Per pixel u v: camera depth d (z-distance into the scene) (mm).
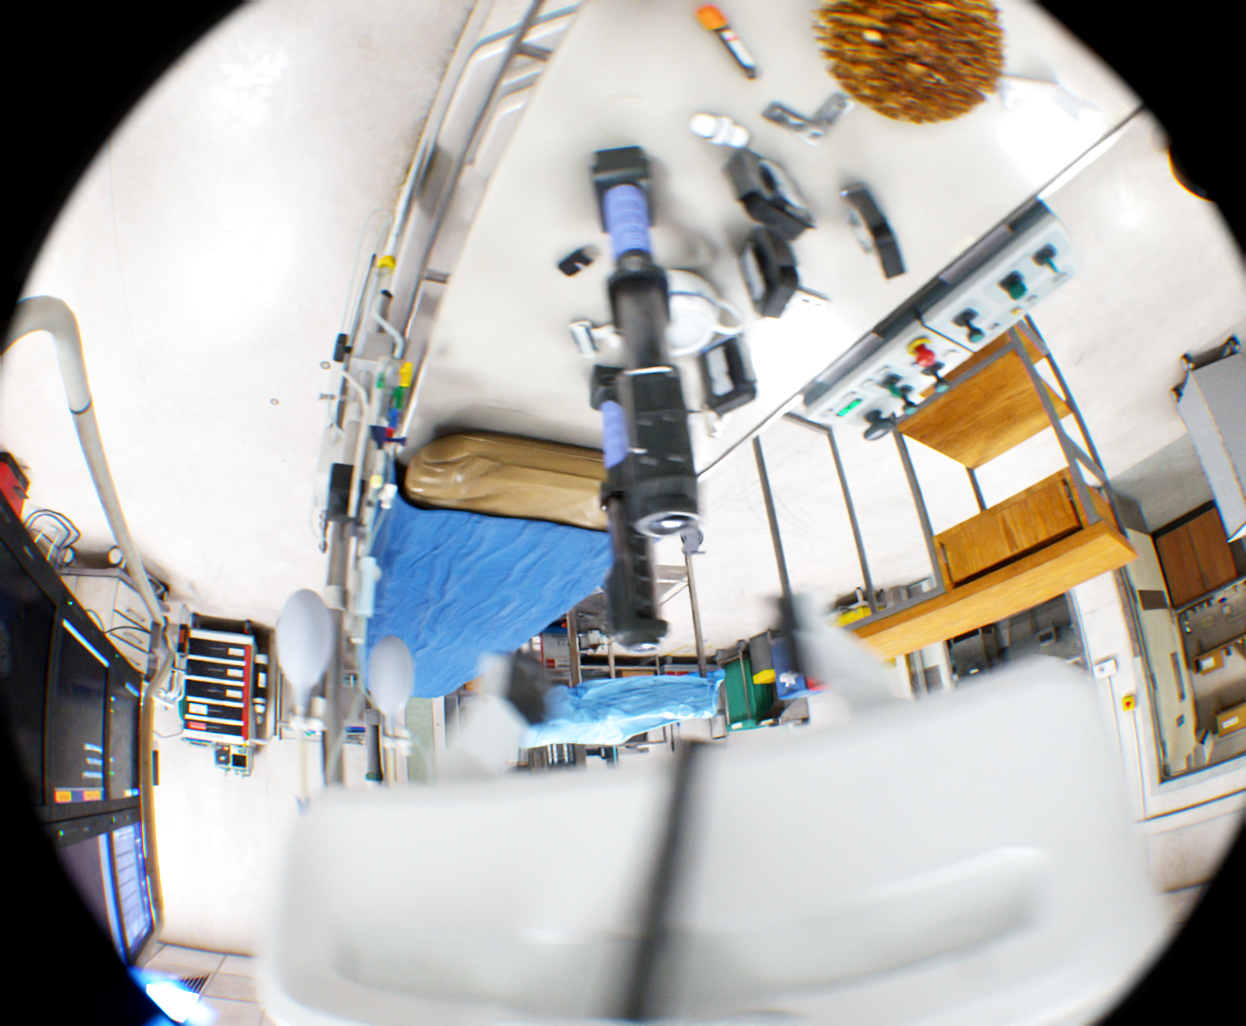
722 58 357
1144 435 2592
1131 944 53
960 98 275
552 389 760
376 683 539
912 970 69
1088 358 1947
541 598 1274
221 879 3352
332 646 540
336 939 99
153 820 1085
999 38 228
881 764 99
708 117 401
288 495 2411
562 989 85
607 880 99
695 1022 66
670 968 85
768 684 5892
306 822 125
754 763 109
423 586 1145
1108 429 2519
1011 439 1630
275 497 2408
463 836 114
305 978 87
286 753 3983
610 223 423
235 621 4032
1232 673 3602
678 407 330
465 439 791
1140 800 2494
